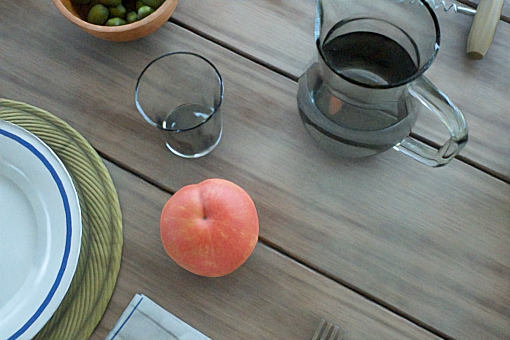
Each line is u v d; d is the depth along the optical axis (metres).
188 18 0.664
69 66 0.651
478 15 0.635
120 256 0.587
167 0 0.605
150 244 0.593
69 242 0.565
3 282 0.574
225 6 0.667
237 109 0.632
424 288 0.575
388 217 0.595
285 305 0.573
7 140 0.597
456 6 0.660
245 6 0.666
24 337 0.542
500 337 0.560
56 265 0.561
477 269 0.578
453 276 0.577
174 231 0.525
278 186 0.607
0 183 0.602
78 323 0.567
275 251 0.589
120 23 0.633
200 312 0.573
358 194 0.602
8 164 0.598
